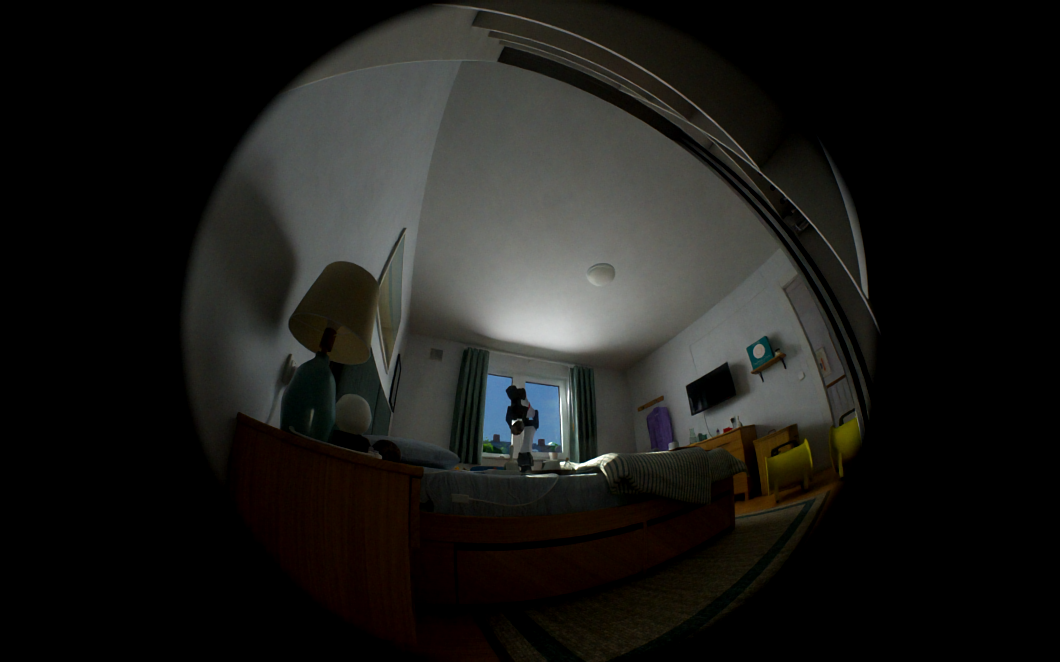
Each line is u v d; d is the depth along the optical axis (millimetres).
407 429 2975
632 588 656
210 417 192
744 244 2180
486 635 382
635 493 952
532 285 2888
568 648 310
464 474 841
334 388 466
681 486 971
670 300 3060
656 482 937
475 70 1067
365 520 302
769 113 186
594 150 1610
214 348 214
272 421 417
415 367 3418
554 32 292
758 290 2432
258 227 279
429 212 2059
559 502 884
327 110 309
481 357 3643
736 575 448
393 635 185
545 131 1498
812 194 192
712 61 153
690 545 883
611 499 951
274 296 400
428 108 990
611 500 948
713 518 1005
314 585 184
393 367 2587
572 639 355
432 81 807
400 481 364
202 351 182
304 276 526
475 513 766
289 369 502
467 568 619
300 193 380
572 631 401
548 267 2665
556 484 921
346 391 865
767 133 220
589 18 142
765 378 2195
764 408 2117
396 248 1512
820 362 2686
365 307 535
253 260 294
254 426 276
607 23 145
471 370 3489
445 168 1720
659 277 2734
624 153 1604
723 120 234
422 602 489
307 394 388
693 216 2013
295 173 328
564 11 136
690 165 1587
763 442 1723
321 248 584
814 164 171
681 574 658
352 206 702
